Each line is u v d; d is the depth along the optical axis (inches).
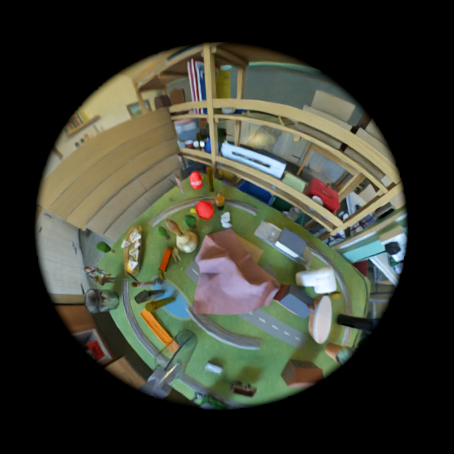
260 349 7.62
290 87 27.12
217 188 19.87
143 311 9.59
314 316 8.11
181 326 9.27
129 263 11.97
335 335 6.53
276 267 12.71
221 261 11.99
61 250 23.66
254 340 8.22
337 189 59.89
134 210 24.11
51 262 15.44
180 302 10.78
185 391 4.32
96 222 16.69
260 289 11.18
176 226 10.05
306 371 3.99
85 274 32.35
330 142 8.75
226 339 8.47
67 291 16.59
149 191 25.39
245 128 79.88
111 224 20.12
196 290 11.30
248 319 9.74
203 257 12.72
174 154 25.99
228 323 9.59
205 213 14.29
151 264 13.02
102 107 30.62
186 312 10.20
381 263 9.50
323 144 8.59
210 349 7.89
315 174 62.91
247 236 15.02
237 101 10.54
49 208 6.92
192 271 12.76
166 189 29.61
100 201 17.18
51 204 7.14
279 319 9.38
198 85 10.87
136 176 22.52
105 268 12.09
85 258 37.69
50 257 15.85
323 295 10.00
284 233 12.60
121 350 18.60
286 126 10.58
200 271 12.69
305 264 12.09
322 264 12.25
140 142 17.95
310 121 7.62
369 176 6.23
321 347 6.19
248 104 10.25
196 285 11.90
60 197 8.51
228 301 10.88
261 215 16.73
